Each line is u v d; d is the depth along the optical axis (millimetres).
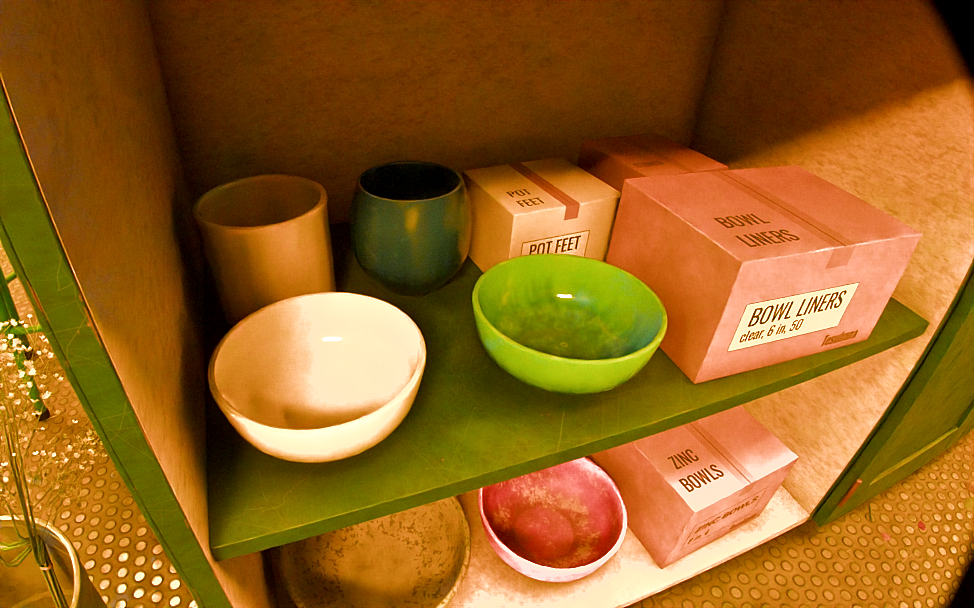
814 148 645
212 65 578
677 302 477
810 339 483
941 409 688
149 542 860
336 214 732
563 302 539
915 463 777
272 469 402
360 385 466
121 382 242
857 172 595
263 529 361
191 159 630
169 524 304
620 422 437
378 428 367
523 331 522
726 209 470
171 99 584
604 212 566
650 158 603
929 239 524
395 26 616
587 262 520
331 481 393
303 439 346
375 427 363
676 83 780
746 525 742
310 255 500
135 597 781
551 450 414
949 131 472
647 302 474
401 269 530
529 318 532
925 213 523
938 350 542
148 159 409
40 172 185
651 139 660
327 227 517
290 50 595
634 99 774
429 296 590
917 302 552
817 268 423
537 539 733
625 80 751
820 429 713
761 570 799
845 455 678
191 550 324
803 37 619
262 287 493
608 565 705
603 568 702
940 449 813
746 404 845
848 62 571
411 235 508
